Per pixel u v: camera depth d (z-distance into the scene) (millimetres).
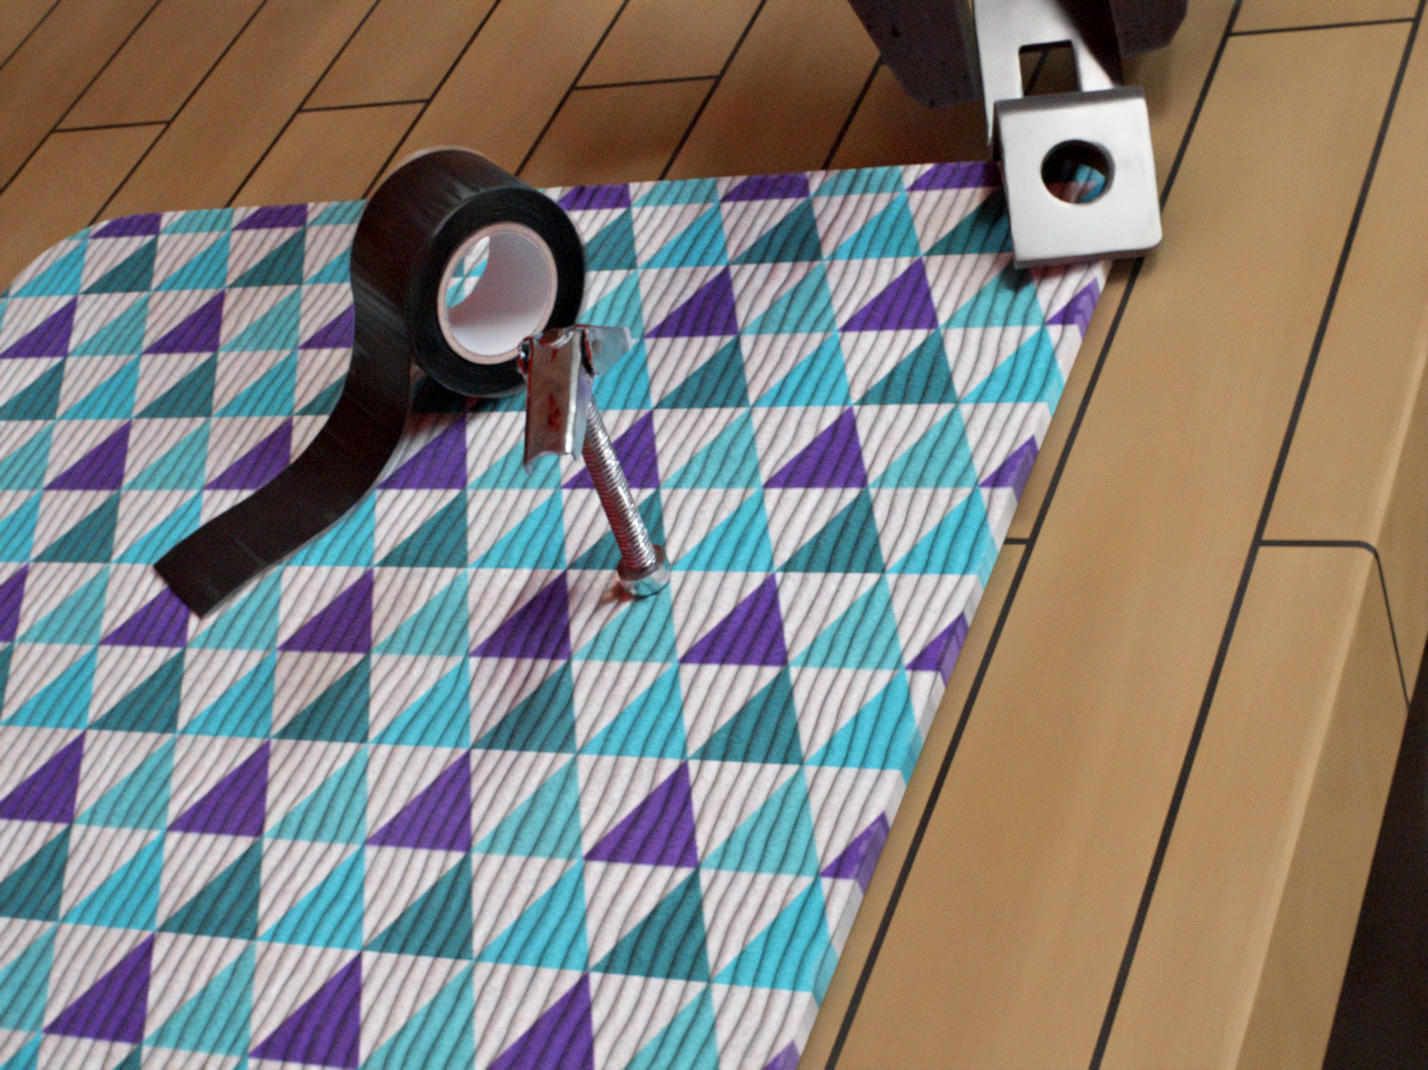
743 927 449
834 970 442
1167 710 461
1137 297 547
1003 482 511
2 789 542
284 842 503
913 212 587
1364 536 476
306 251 659
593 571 532
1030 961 431
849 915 447
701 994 442
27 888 517
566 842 478
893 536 510
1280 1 609
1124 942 427
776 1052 428
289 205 679
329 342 625
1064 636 482
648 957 451
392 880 485
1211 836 437
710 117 653
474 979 461
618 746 492
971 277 562
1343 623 463
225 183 708
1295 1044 432
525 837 482
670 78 673
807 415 546
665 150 649
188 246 680
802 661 493
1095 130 559
